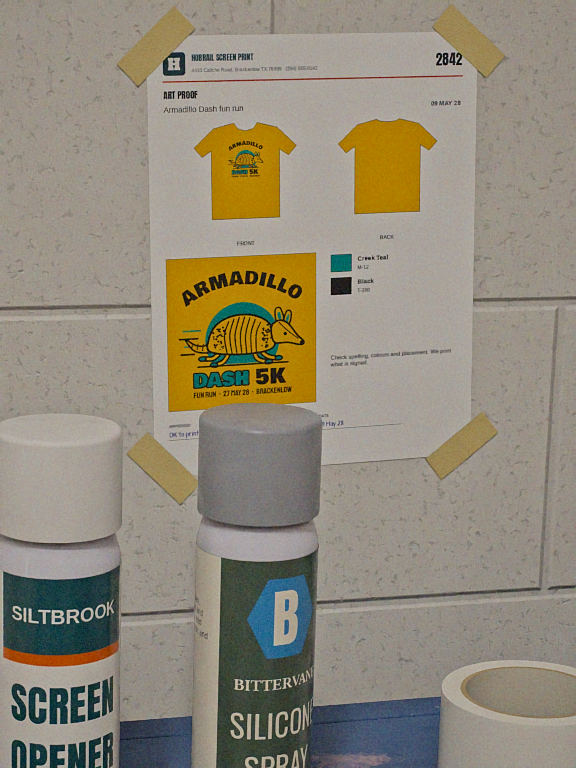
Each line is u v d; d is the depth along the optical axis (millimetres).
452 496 1274
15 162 1147
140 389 1199
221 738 1014
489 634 1304
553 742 1050
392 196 1217
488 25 1211
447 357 1251
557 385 1278
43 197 1156
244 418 997
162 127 1167
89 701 970
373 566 1269
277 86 1181
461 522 1280
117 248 1176
